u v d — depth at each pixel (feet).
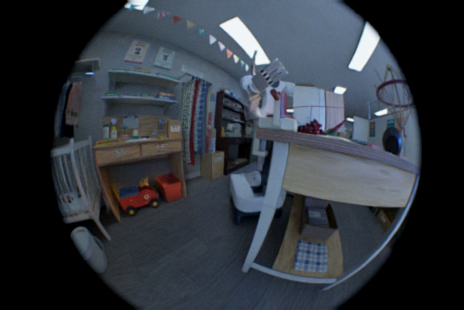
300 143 0.641
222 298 0.644
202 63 4.884
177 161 3.995
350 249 0.904
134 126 2.897
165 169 4.585
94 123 1.285
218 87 6.577
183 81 4.359
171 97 3.412
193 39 2.937
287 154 0.781
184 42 3.011
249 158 9.693
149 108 3.355
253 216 3.419
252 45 3.516
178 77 4.022
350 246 1.004
